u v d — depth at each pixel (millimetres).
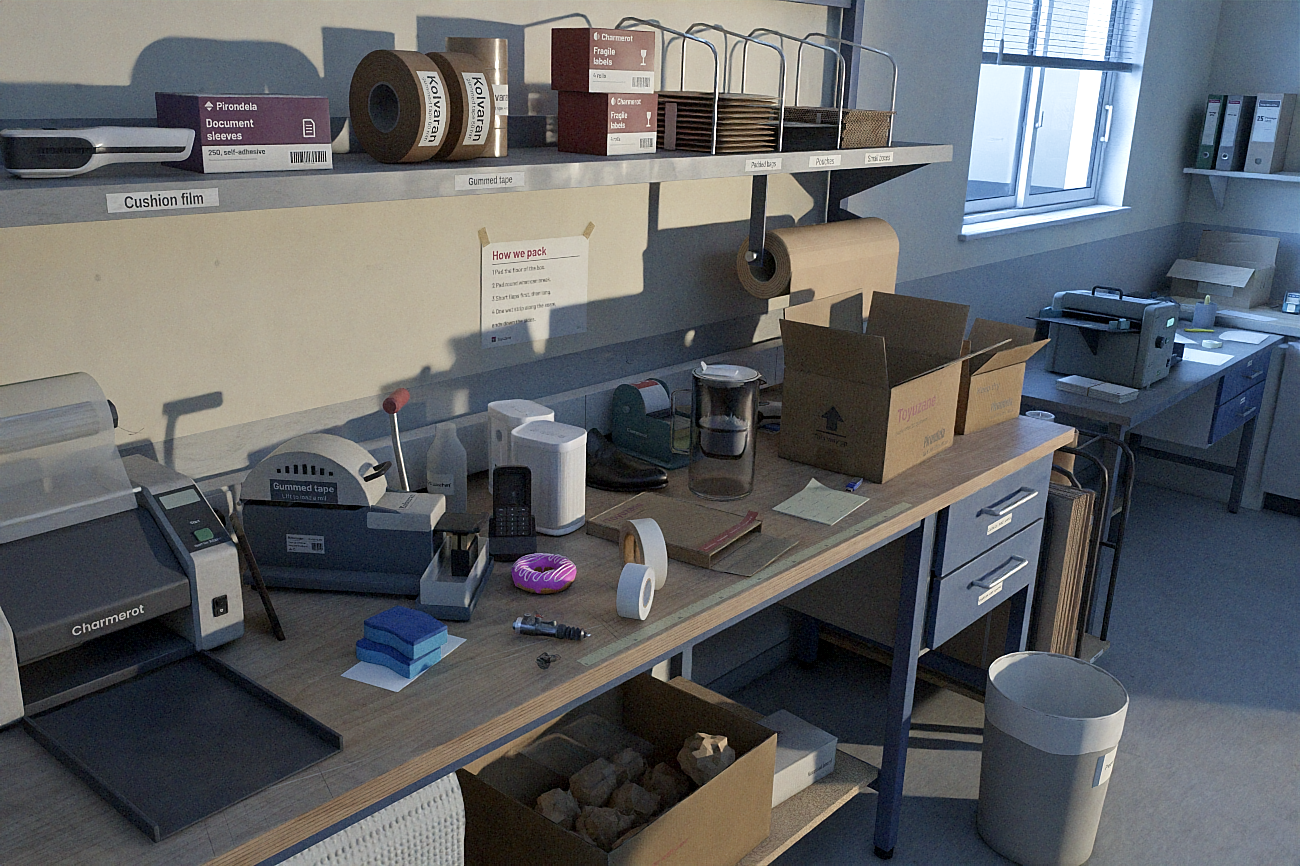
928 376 2414
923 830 2707
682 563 1931
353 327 2059
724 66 2661
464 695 1504
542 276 2374
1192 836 2719
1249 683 3431
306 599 1757
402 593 1758
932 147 2767
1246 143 5058
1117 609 3889
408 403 2190
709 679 3195
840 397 2356
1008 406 2797
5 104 1560
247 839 1212
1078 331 3779
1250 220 5191
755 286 2659
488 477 2305
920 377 2383
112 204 1354
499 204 2249
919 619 2435
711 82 2640
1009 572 2598
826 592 2605
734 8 2642
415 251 2123
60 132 1388
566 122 2126
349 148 1941
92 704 1444
